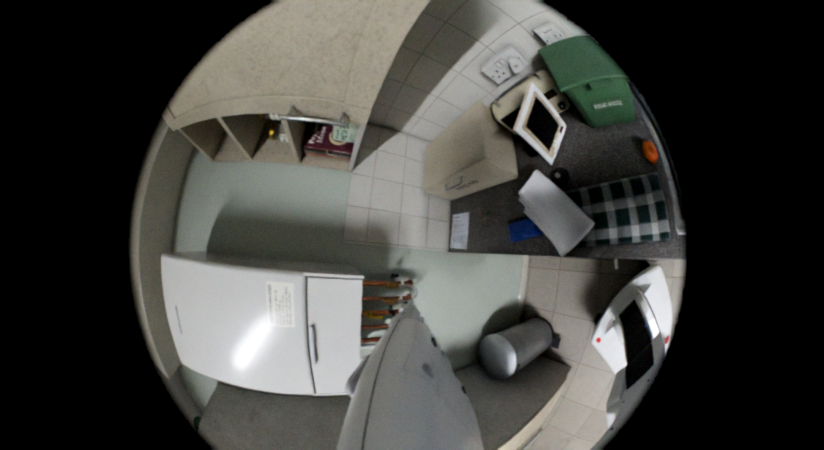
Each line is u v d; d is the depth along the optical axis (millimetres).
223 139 421
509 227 551
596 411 348
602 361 527
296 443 301
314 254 656
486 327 1077
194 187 384
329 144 573
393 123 735
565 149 353
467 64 361
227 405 282
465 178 616
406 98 565
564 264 979
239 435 176
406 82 479
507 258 1158
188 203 373
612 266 628
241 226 520
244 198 521
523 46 214
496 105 421
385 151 770
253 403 395
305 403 540
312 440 347
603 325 463
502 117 434
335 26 107
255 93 197
